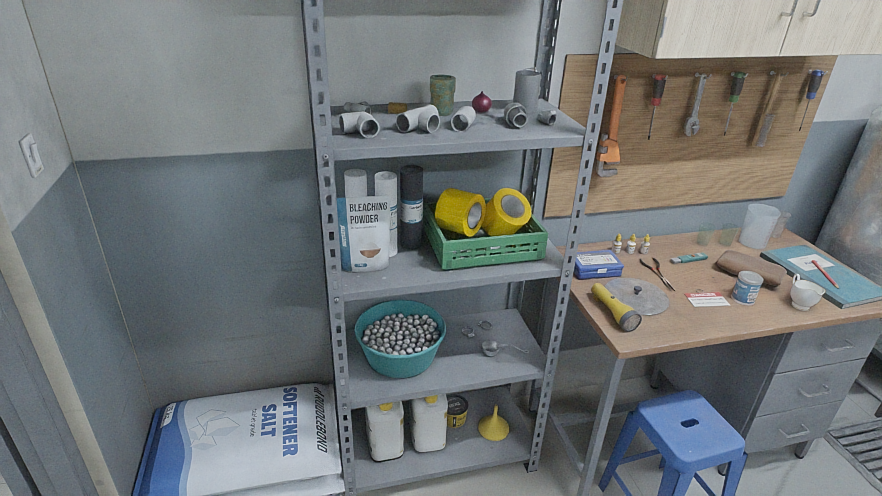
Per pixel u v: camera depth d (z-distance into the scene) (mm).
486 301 2107
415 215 1644
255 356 1968
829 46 1583
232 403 1905
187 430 1798
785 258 1971
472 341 1961
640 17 1508
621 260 1958
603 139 1806
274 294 1861
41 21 1326
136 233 1640
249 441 1769
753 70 1874
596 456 1837
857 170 1996
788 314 1712
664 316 1681
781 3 1478
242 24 1435
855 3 1534
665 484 1694
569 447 2023
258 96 1533
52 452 1394
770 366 1820
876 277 1994
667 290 1804
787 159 2110
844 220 2050
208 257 1735
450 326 2030
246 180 1643
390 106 1521
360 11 1489
